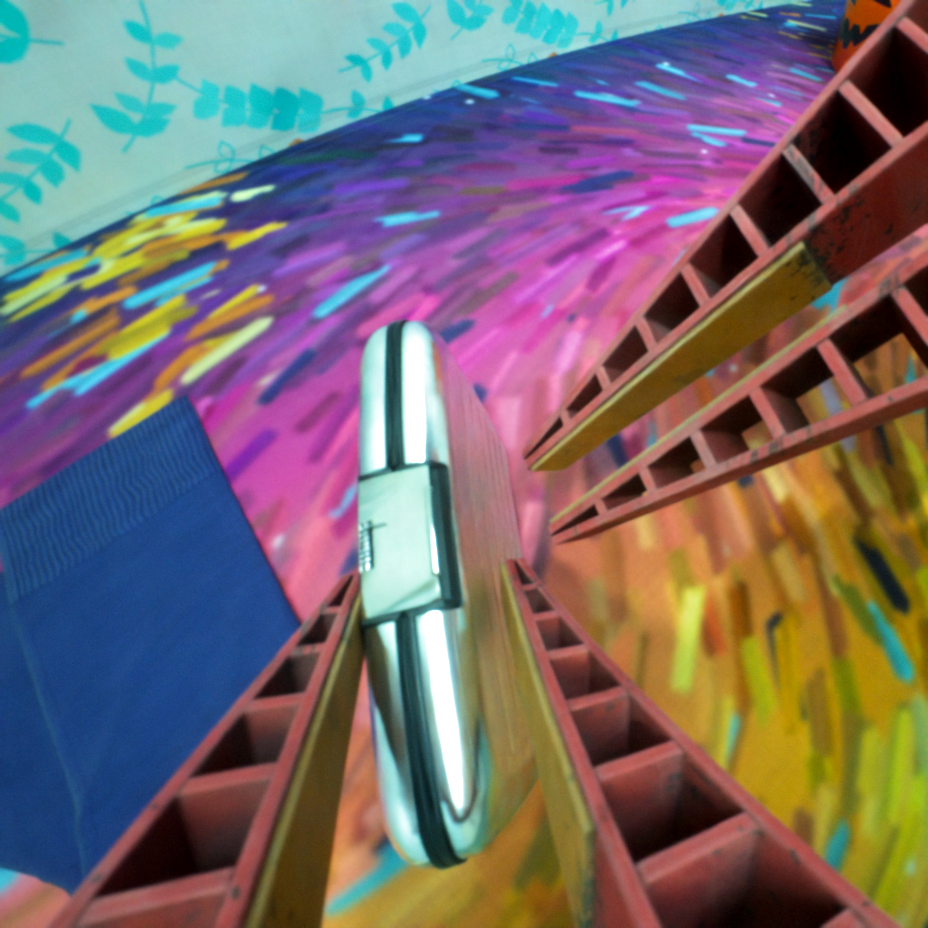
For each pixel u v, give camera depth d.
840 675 0.148
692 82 0.308
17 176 0.142
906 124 0.081
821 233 0.068
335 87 0.217
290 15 0.181
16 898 0.079
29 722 0.095
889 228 0.076
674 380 0.087
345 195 0.209
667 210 0.238
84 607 0.110
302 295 0.179
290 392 0.159
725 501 0.171
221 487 0.137
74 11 0.127
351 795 0.109
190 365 0.156
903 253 0.256
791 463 0.182
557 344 0.189
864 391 0.066
